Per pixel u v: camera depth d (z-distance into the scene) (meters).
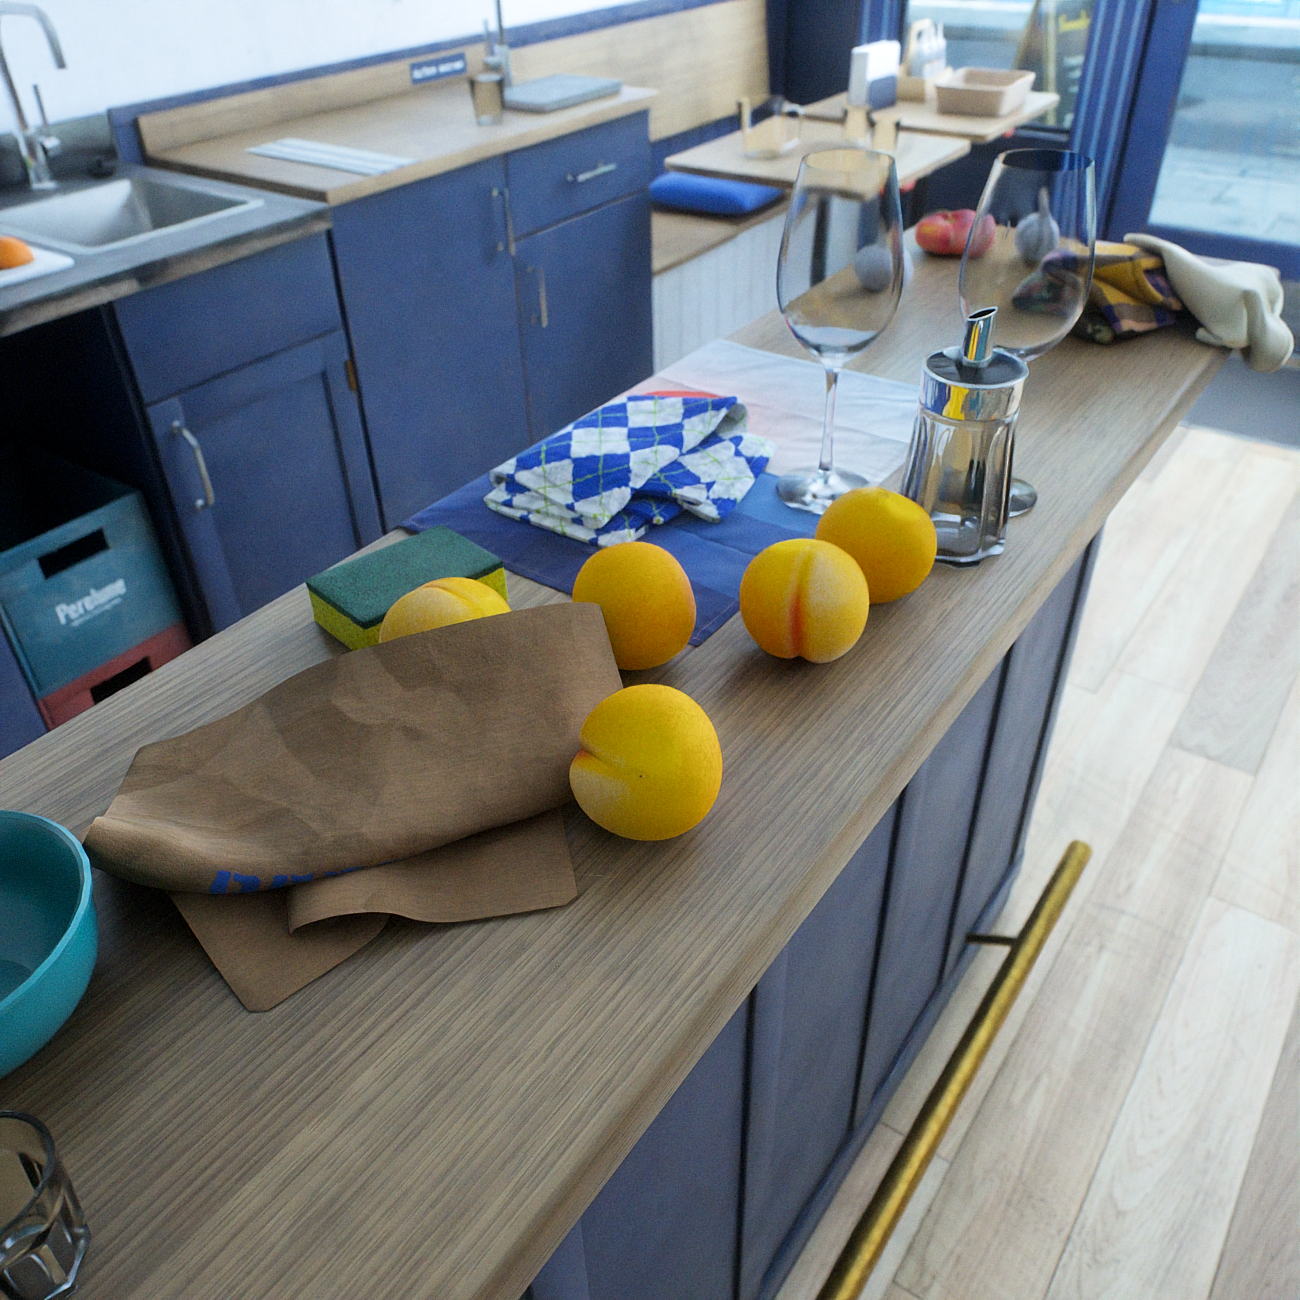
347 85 2.637
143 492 1.961
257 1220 0.399
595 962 0.486
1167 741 2.162
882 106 3.325
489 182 2.401
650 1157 0.812
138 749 0.582
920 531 0.663
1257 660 2.359
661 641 0.618
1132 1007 1.683
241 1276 0.384
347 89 2.640
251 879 0.489
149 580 2.004
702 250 3.227
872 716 0.615
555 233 2.627
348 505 2.275
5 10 1.879
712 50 3.717
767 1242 1.223
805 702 0.626
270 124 2.509
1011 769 1.483
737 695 0.632
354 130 2.446
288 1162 0.416
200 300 1.848
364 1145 0.421
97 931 0.462
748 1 3.807
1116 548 2.728
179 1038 0.460
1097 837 1.963
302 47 2.531
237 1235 0.395
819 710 0.620
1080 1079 1.589
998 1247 1.406
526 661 0.572
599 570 0.614
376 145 2.325
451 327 2.451
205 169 2.219
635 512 0.777
